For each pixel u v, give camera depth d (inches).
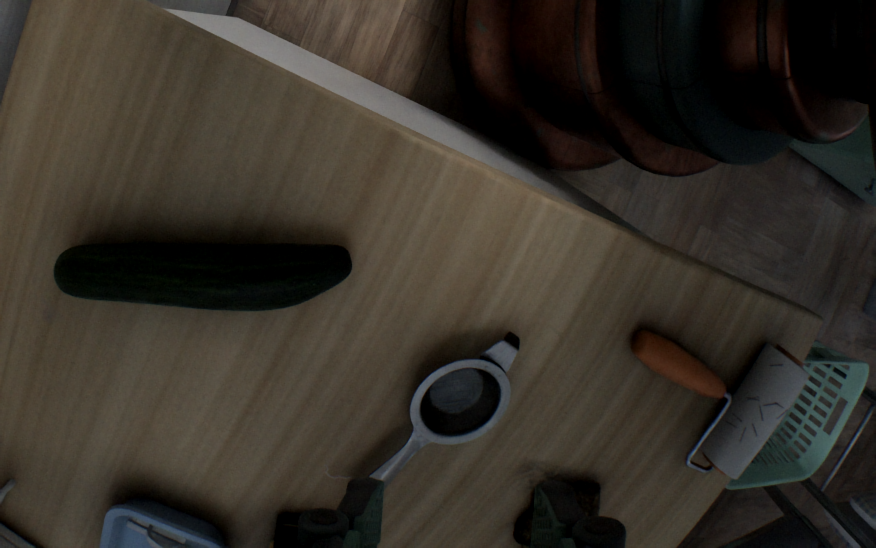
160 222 11.44
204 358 11.23
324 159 10.84
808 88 9.79
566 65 22.01
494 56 30.23
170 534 10.83
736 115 13.63
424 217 10.45
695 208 33.68
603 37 19.33
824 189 30.18
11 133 12.16
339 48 39.52
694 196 33.75
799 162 31.17
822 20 9.29
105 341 11.69
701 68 14.33
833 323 28.49
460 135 25.20
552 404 9.72
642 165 19.11
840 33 8.60
